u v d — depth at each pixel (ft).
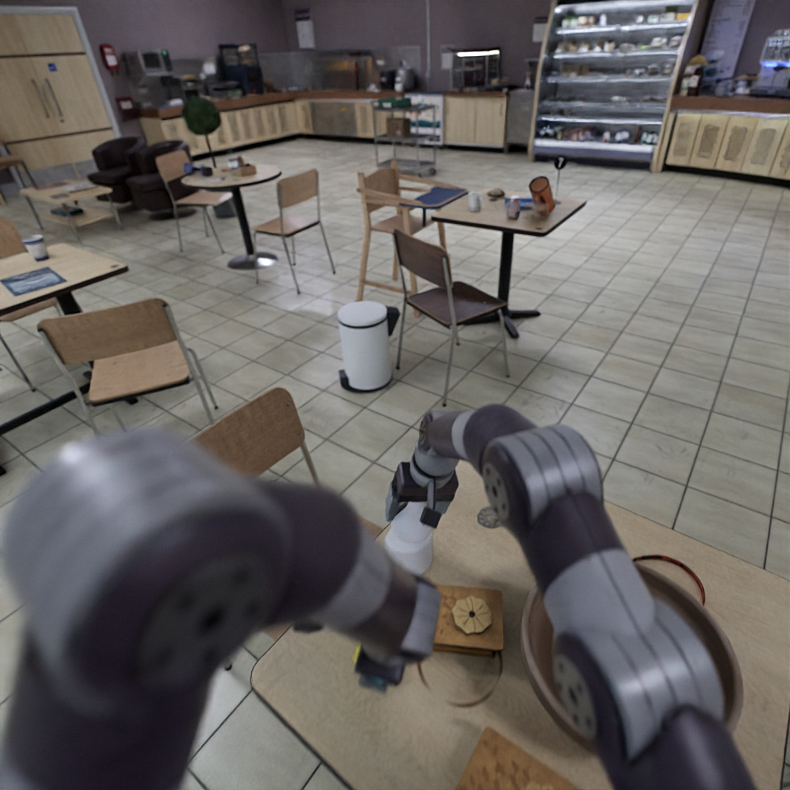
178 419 8.401
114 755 0.589
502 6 24.576
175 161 14.870
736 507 6.319
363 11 28.831
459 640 2.536
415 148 28.932
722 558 2.998
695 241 14.261
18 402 9.035
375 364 8.526
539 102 22.904
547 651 2.443
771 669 2.467
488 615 2.622
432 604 1.346
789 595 2.783
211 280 13.504
